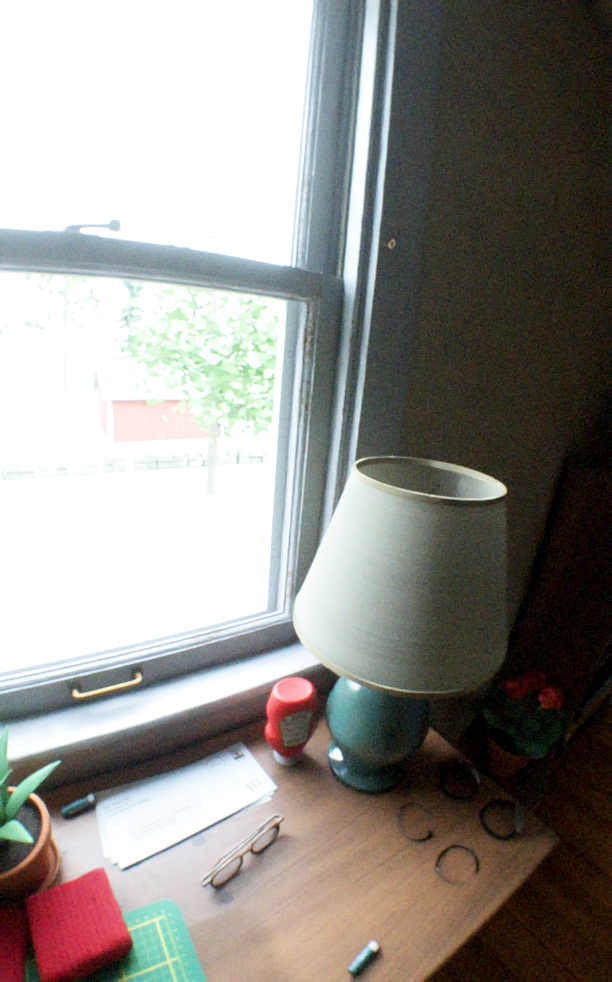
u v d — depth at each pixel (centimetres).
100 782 52.8
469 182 60.0
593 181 80.2
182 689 61.4
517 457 93.5
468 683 40.0
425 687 39.1
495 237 67.3
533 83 60.5
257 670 67.4
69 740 49.0
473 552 38.7
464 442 79.8
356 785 55.6
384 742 50.2
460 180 58.9
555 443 103.1
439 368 69.4
